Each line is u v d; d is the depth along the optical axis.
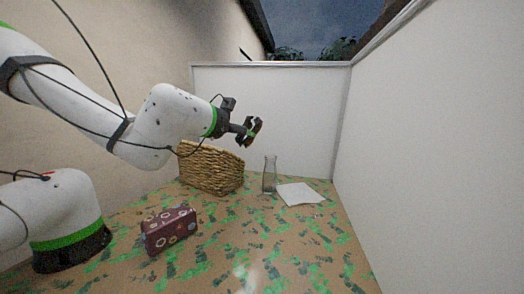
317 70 0.892
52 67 0.336
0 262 0.477
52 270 0.413
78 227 0.432
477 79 0.233
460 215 0.237
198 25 1.236
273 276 0.432
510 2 0.203
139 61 0.821
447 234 0.254
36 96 0.291
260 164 1.118
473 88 0.237
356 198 0.623
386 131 0.459
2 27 0.312
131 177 0.839
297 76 0.919
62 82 0.336
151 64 0.887
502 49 0.207
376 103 0.537
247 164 1.137
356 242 0.559
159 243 0.473
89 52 0.627
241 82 0.985
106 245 0.497
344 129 0.878
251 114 1.030
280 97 0.968
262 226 0.613
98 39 0.651
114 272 0.424
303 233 0.588
